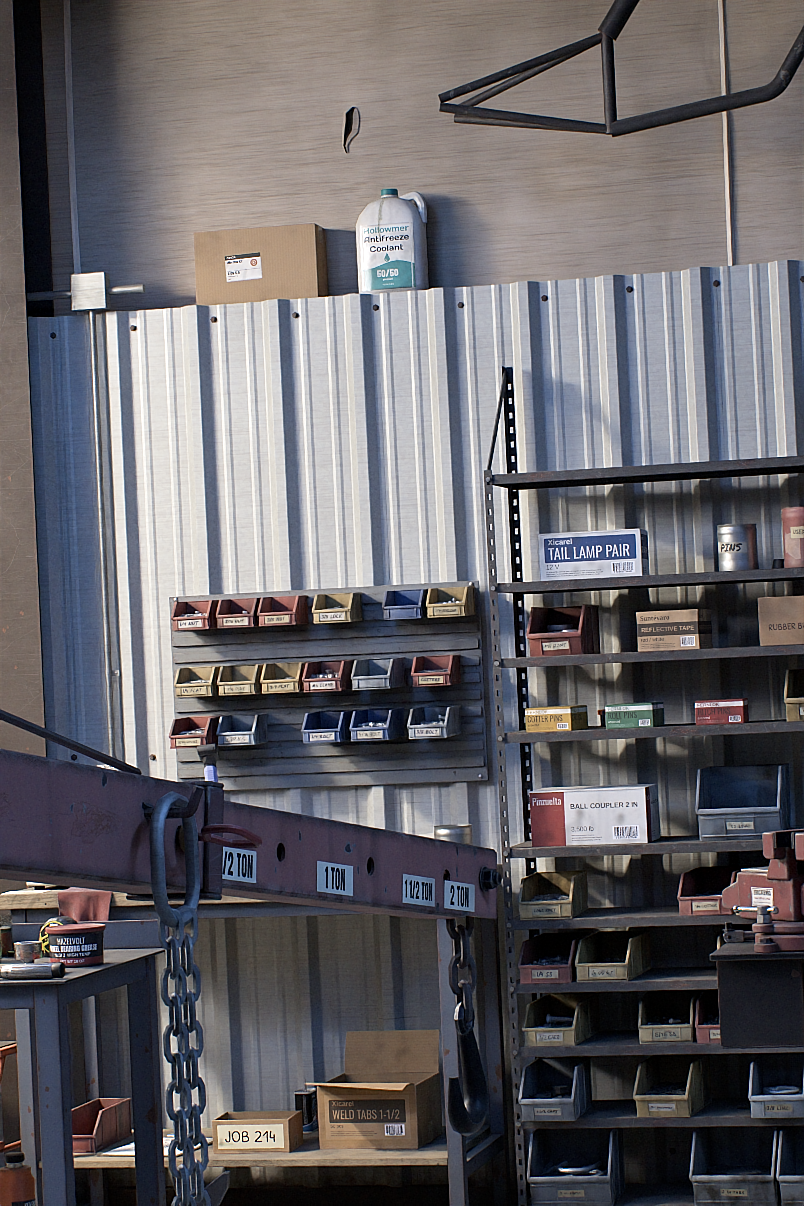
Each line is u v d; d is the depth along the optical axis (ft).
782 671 26.639
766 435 26.685
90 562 28.121
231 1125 26.033
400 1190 27.284
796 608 25.436
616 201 27.496
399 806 27.420
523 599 26.965
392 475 27.455
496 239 27.747
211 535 27.795
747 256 27.238
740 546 25.685
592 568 25.958
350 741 27.408
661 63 27.405
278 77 28.216
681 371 26.863
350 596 27.052
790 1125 25.327
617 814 25.807
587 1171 25.820
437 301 27.284
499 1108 26.816
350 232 28.057
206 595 27.733
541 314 27.157
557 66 27.613
